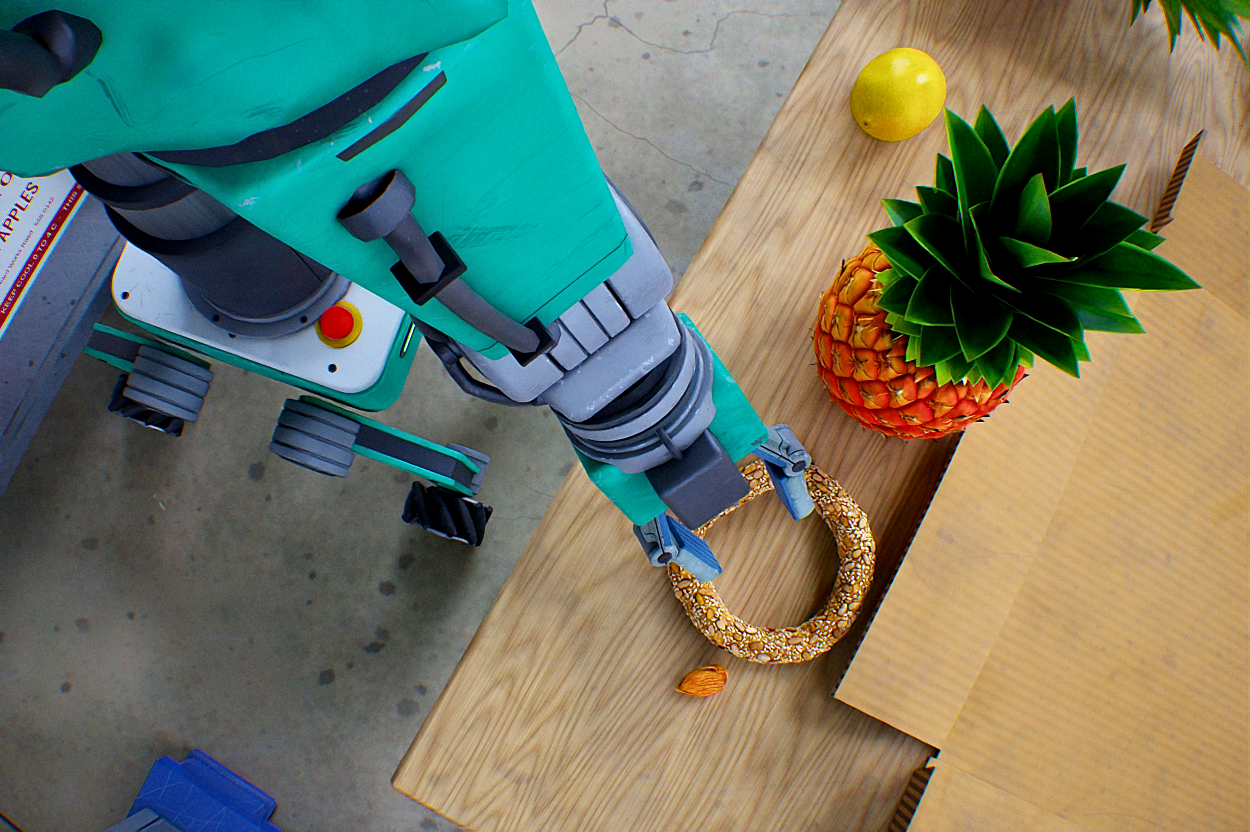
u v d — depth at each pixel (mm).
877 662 539
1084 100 625
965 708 553
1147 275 329
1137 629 565
